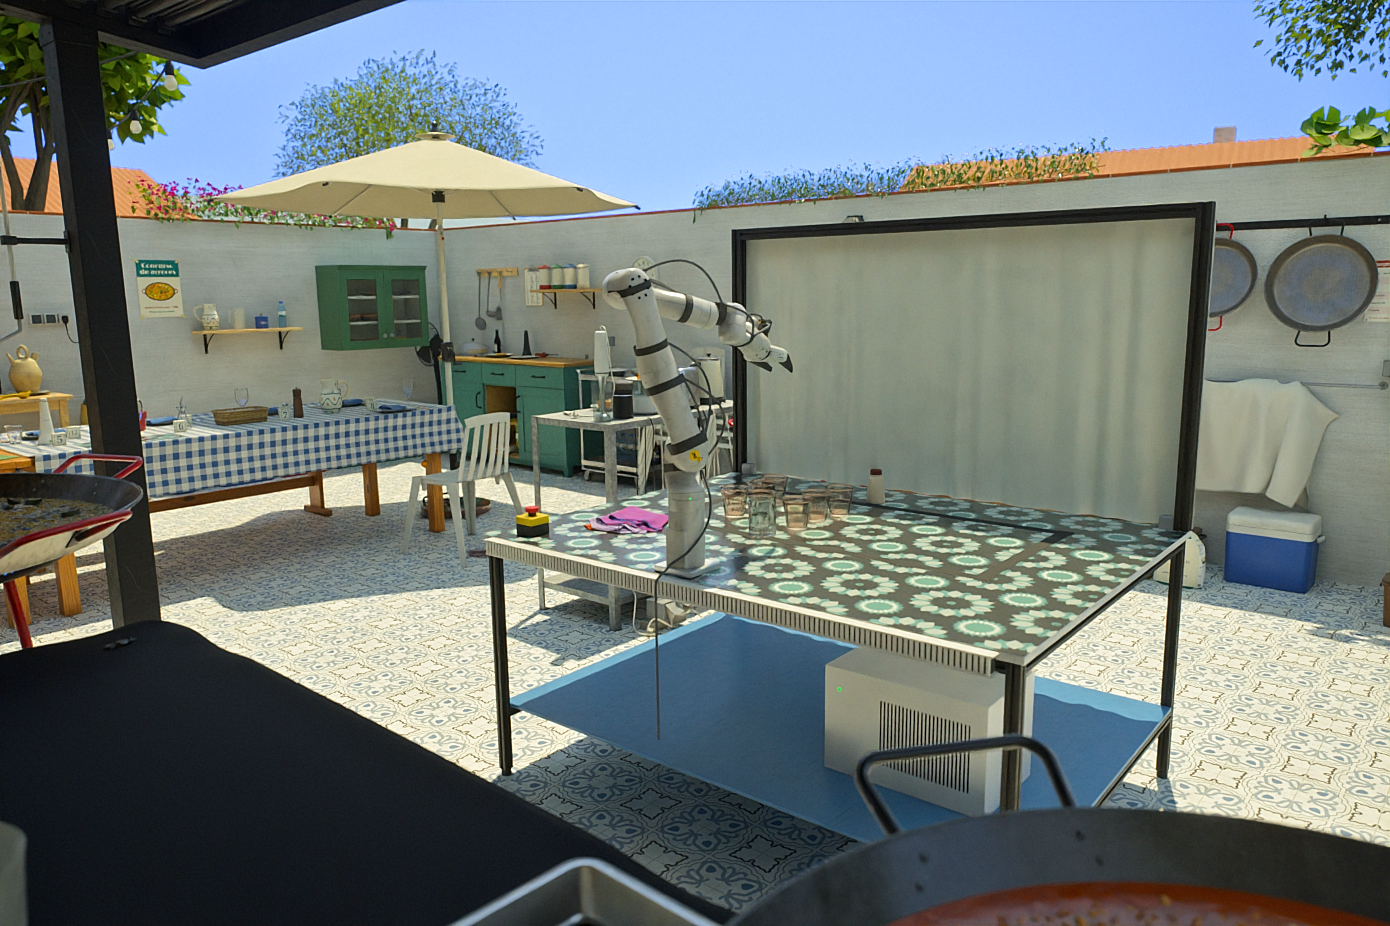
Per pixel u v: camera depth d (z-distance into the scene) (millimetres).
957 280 3186
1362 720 3318
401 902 1161
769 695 3016
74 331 7009
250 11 3121
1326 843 911
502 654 2942
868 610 2161
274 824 1336
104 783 1455
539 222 8213
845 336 3484
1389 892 876
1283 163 4746
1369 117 4494
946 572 2439
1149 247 2805
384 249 8782
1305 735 3213
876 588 2318
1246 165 4845
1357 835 2631
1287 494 4766
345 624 4404
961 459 3258
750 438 3802
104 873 1228
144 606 3425
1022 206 5580
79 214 3155
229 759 1524
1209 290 2713
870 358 3424
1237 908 888
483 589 4895
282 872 1225
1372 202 4537
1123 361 2908
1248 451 4882
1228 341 4999
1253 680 3660
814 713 2885
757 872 2496
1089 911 886
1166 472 2879
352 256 8557
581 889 1125
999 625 2056
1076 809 962
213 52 3313
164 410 7519
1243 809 2767
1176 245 2772
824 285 3502
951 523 2942
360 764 1501
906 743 2396
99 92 3163
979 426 3202
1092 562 2512
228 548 5749
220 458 4949
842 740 2515
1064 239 2963
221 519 6494
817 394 3593
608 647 4081
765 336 2616
